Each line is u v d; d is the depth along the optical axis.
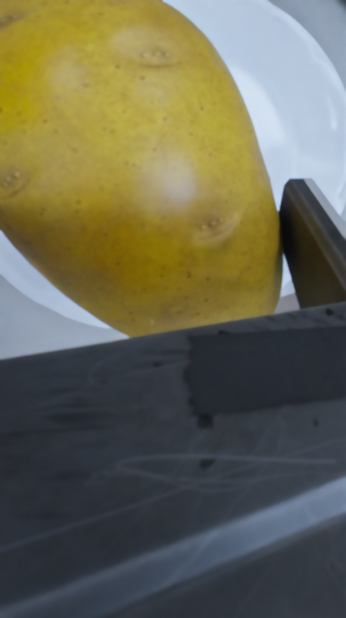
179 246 0.089
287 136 0.310
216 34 0.258
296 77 0.285
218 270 0.095
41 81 0.077
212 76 0.097
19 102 0.076
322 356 0.053
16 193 0.079
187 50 0.094
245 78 0.284
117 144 0.081
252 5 0.244
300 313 0.058
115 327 0.096
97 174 0.080
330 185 0.310
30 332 0.263
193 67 0.092
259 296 0.106
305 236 0.104
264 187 0.108
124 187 0.082
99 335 0.283
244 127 0.104
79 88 0.079
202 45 0.099
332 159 0.307
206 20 0.247
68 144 0.078
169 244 0.088
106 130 0.080
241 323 0.054
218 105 0.096
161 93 0.086
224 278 0.096
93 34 0.082
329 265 0.090
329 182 0.310
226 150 0.096
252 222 0.101
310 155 0.312
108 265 0.084
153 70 0.085
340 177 0.308
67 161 0.078
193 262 0.091
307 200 0.111
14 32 0.079
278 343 0.053
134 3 0.090
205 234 0.093
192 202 0.090
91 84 0.079
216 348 0.050
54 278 0.088
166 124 0.086
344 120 0.295
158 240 0.087
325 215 0.105
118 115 0.081
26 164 0.078
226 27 0.255
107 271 0.085
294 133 0.310
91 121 0.079
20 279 0.221
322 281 0.094
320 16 0.313
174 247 0.089
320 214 0.105
